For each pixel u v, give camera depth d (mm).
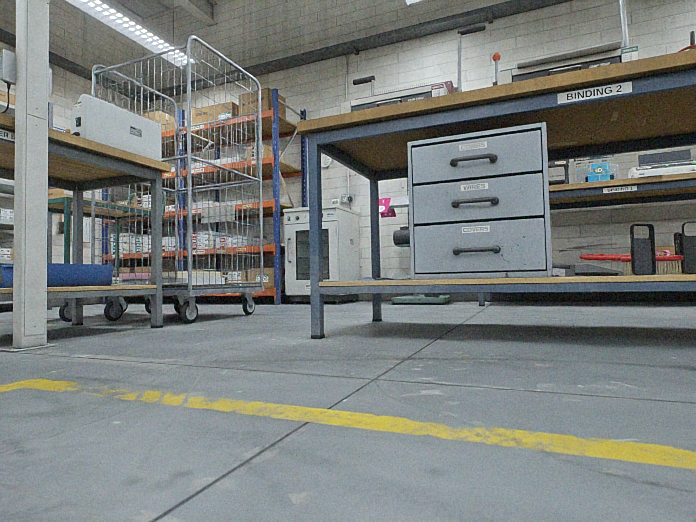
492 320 2267
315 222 1711
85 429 685
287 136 4900
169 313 3301
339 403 800
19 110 1583
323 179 4758
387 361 1199
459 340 1571
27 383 1013
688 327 1809
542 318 2319
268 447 594
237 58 5257
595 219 3725
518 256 1429
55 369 1182
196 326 2272
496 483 478
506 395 831
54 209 3041
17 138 1583
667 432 621
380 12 4552
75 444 621
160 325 2240
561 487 466
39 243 1609
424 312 2891
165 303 4978
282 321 2454
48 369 1184
